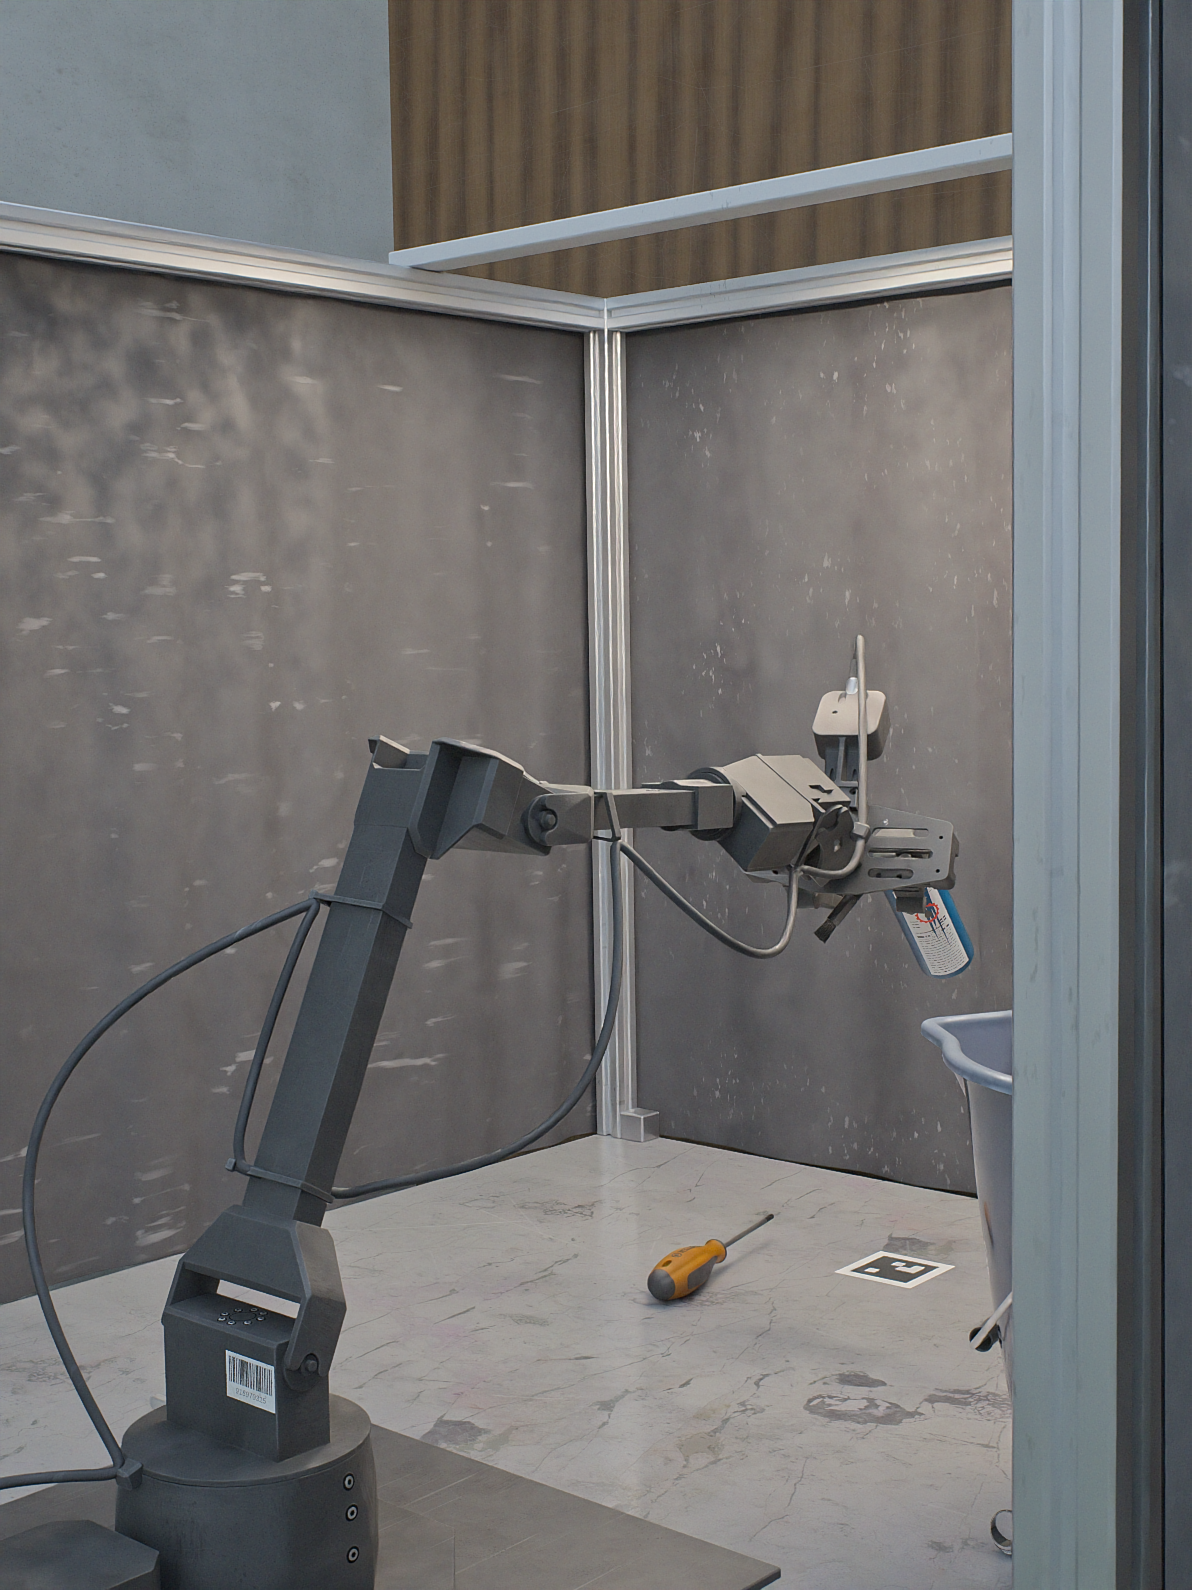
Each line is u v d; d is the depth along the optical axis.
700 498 2.000
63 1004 1.636
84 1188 1.659
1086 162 0.507
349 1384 1.412
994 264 1.728
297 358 1.777
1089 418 0.512
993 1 1.943
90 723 1.644
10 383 1.569
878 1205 1.825
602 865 2.070
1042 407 0.520
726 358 1.964
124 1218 1.683
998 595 1.795
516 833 1.109
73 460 1.621
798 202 1.570
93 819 1.650
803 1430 1.318
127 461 1.653
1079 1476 0.535
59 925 1.629
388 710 1.877
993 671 1.805
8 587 1.575
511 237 1.739
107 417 1.640
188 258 1.643
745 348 1.947
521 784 1.110
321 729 1.809
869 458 1.869
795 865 1.335
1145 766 0.529
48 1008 1.624
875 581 1.874
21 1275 1.610
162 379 1.672
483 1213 1.821
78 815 1.640
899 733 1.865
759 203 1.572
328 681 1.812
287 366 1.771
